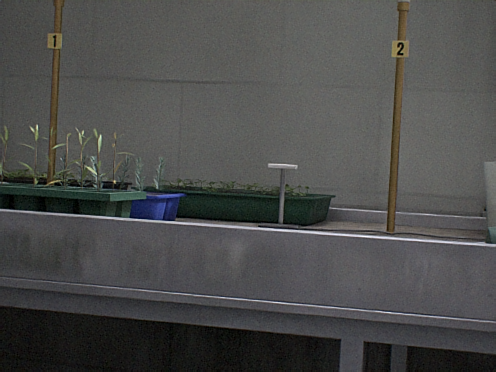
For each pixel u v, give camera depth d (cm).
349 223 209.2
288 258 144.1
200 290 147.6
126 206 165.5
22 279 155.1
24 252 154.9
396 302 140.2
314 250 143.1
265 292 145.1
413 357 214.5
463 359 211.8
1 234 155.8
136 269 150.2
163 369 229.3
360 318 141.6
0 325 239.7
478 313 137.4
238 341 224.5
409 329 142.1
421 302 139.3
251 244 145.5
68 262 153.0
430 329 141.3
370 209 216.2
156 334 229.5
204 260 147.4
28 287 154.8
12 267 155.5
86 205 158.7
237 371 224.7
